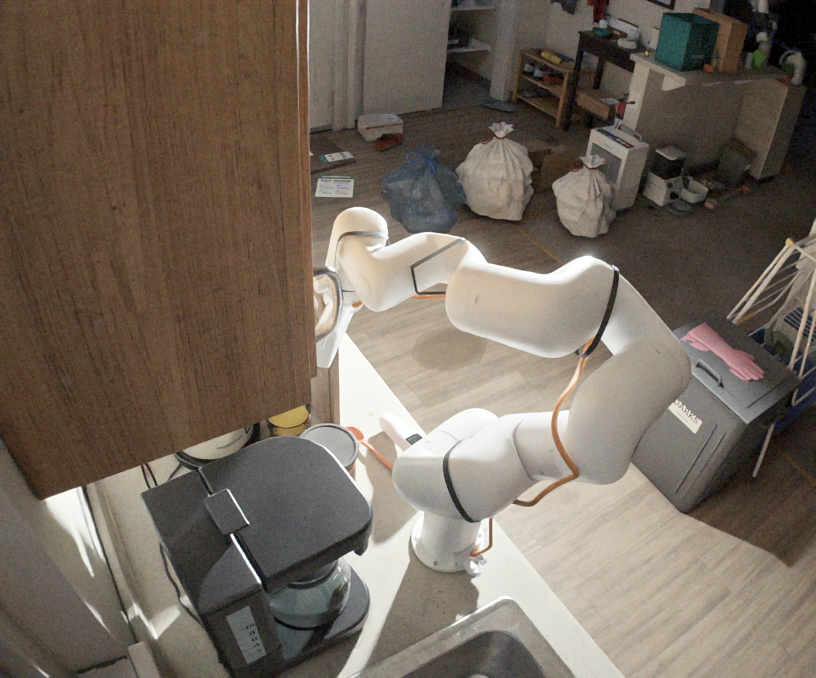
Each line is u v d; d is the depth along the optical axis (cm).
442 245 86.6
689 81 320.6
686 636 180.8
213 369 59.8
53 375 50.2
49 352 48.7
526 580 102.8
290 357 64.3
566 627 96.1
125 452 59.9
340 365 139.6
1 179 38.3
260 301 58.0
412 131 449.7
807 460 237.2
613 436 59.9
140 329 52.6
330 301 97.7
